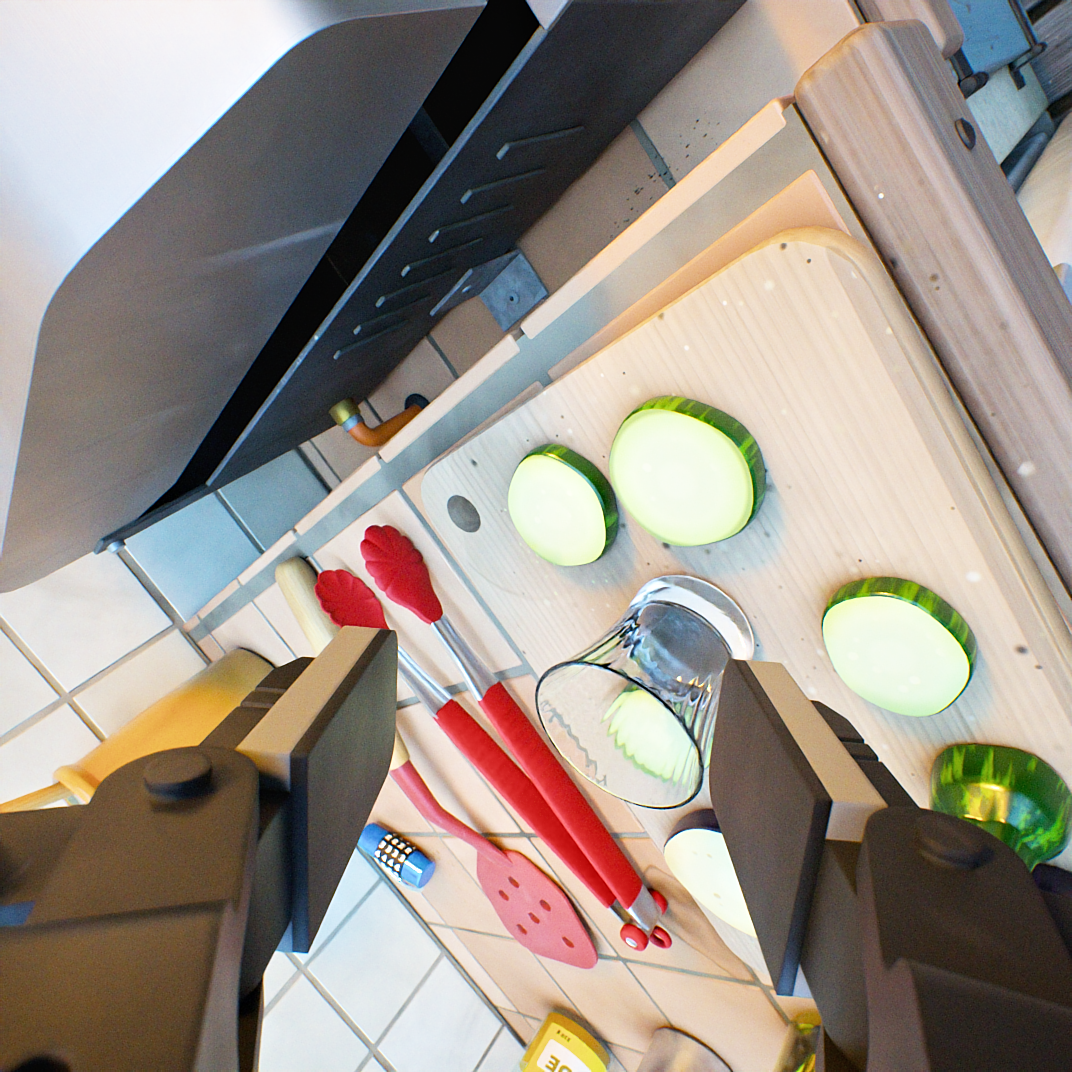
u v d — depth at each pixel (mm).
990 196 179
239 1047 57
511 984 632
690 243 205
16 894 52
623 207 415
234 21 161
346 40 171
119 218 178
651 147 390
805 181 179
